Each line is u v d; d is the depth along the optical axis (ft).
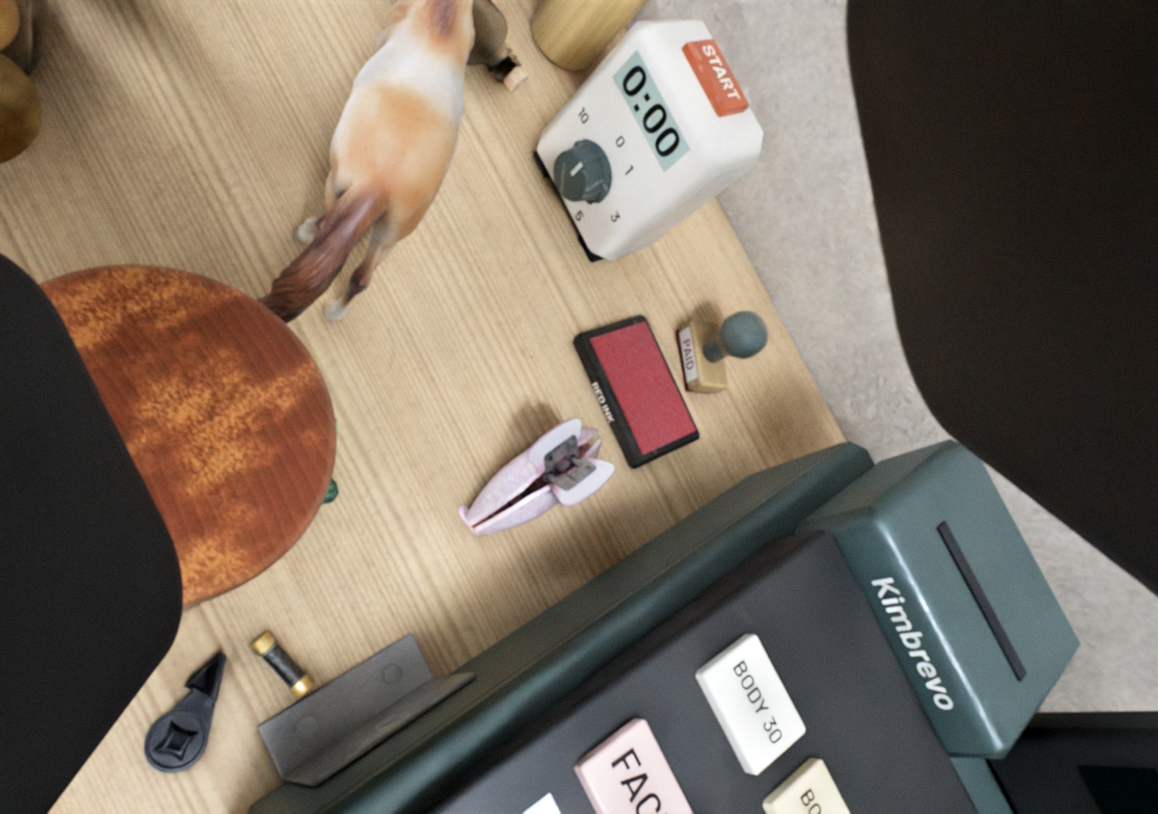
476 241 1.677
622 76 1.528
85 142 1.337
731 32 1.930
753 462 1.889
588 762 1.005
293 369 0.766
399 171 1.160
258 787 1.185
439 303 1.587
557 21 1.859
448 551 1.442
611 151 1.615
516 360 1.638
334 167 1.179
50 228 1.270
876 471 1.480
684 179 1.527
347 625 1.316
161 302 0.724
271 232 1.454
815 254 1.975
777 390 2.005
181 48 1.473
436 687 1.256
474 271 1.652
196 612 1.212
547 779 0.998
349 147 1.152
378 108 1.151
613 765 1.013
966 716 1.239
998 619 1.300
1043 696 1.299
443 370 1.547
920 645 1.253
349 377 1.446
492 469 1.536
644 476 1.714
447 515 1.462
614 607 1.225
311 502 0.738
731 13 1.913
